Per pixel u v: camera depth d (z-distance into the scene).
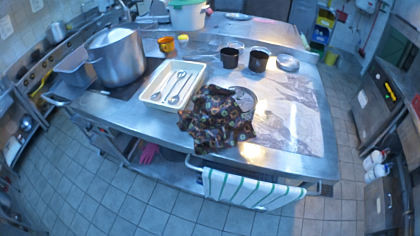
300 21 2.147
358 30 2.032
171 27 1.173
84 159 1.332
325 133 0.526
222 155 0.485
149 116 0.583
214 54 0.809
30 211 0.826
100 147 1.213
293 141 0.509
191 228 1.017
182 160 1.211
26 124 1.294
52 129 1.553
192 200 1.159
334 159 0.456
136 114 0.590
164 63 0.814
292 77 0.739
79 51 0.899
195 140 0.463
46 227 0.790
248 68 0.776
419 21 0.392
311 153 0.476
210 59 0.830
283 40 1.031
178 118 0.577
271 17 2.116
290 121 0.564
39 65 1.229
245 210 1.102
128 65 0.637
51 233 0.771
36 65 1.175
